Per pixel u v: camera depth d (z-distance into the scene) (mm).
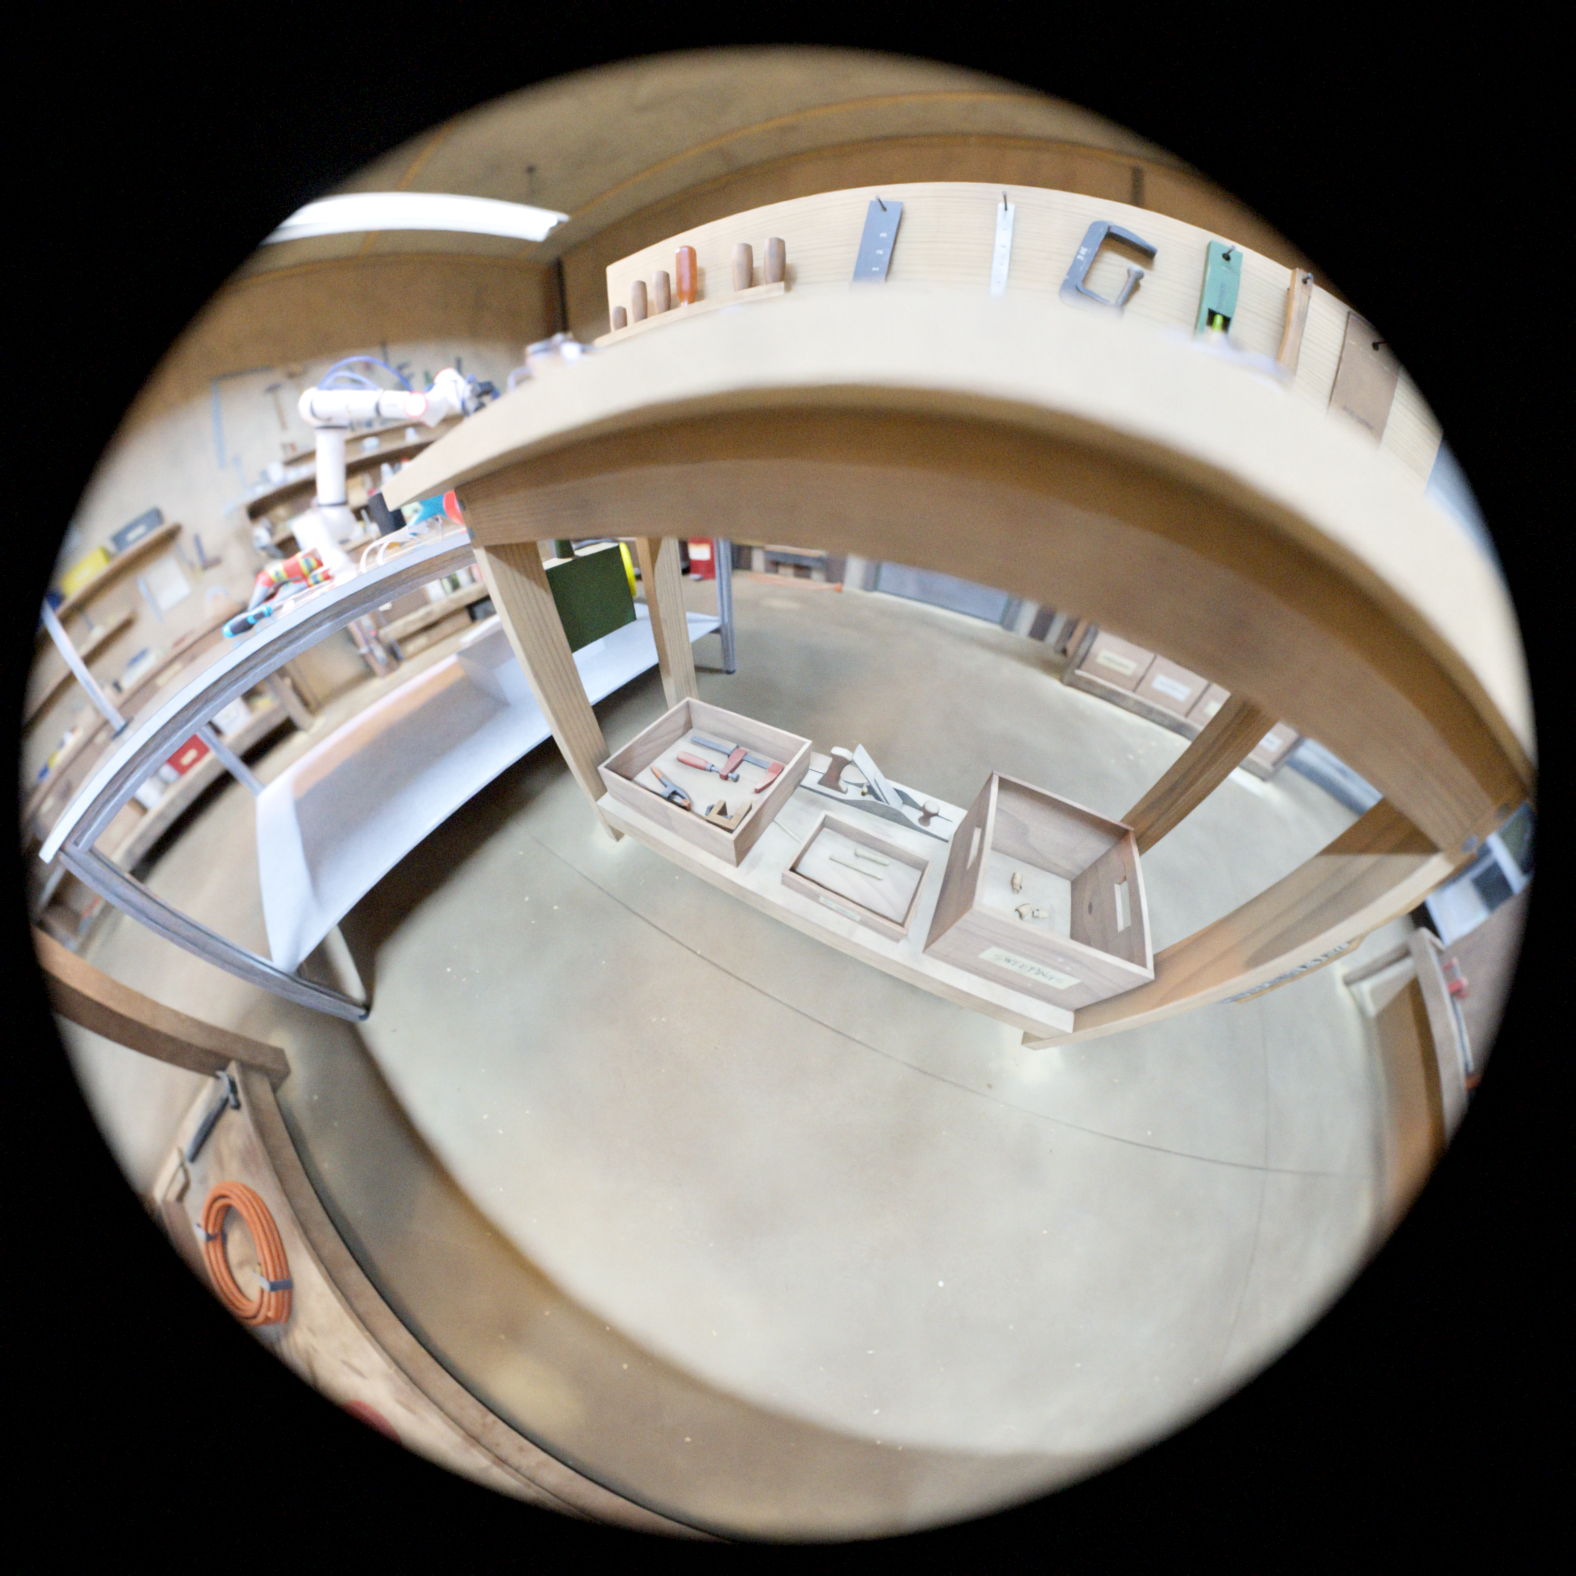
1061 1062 555
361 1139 357
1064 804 560
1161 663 1263
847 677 1511
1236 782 1163
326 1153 303
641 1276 321
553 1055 569
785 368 96
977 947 486
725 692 1411
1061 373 61
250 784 653
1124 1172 377
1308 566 69
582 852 897
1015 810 625
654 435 196
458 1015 588
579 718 667
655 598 715
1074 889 631
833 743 1209
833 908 625
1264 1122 327
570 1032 604
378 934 676
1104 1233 306
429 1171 365
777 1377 204
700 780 840
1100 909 518
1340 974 482
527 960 694
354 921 685
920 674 1562
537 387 131
